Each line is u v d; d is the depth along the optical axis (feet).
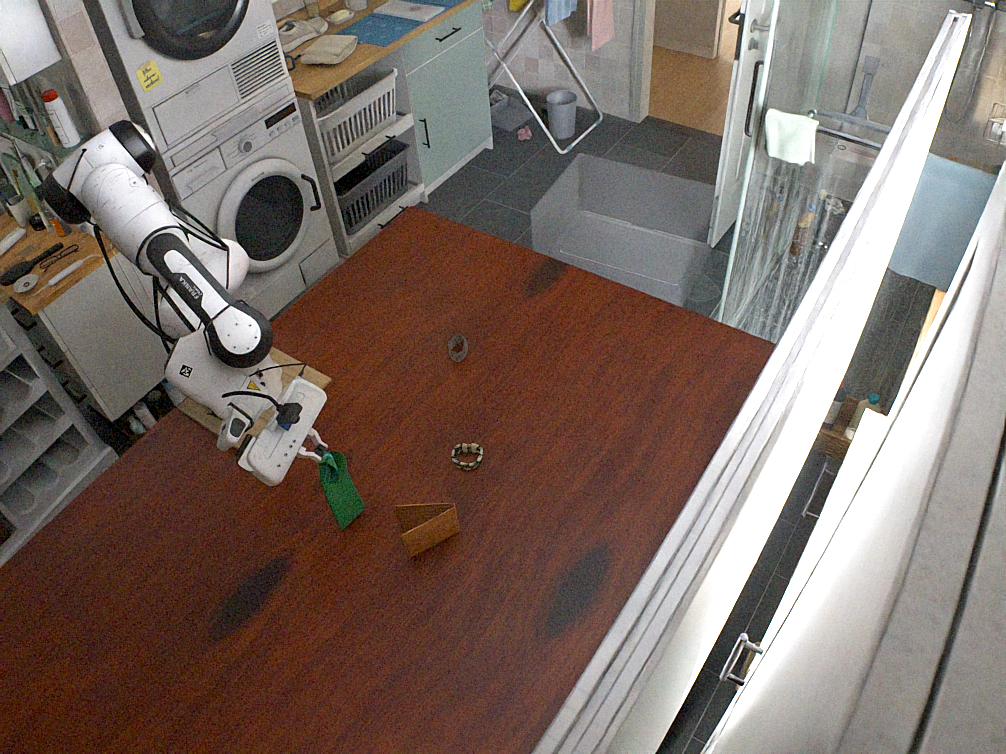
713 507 1.688
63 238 7.739
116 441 9.351
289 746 3.953
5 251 7.682
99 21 6.595
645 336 5.908
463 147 12.652
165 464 5.341
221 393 4.051
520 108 14.302
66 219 3.989
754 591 7.475
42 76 6.769
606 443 5.234
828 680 0.811
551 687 4.110
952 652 0.647
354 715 4.061
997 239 1.051
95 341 7.791
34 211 8.179
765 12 8.994
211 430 5.494
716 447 5.147
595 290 6.305
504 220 11.941
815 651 1.194
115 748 3.955
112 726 4.044
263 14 7.991
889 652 0.659
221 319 3.801
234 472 5.258
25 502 8.313
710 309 10.286
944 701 0.615
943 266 6.607
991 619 0.662
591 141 13.402
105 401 8.200
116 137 3.974
